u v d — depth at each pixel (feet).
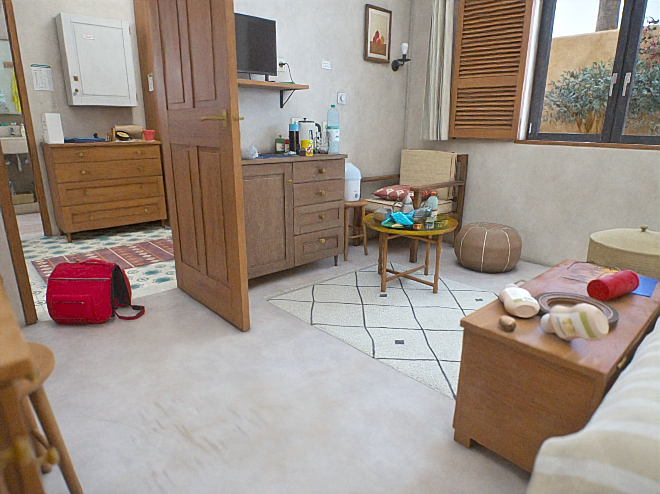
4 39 15.202
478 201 11.440
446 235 12.407
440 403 5.193
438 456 4.347
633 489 2.045
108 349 6.350
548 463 2.463
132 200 12.841
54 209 12.476
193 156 7.036
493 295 8.488
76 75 11.684
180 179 7.622
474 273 9.836
